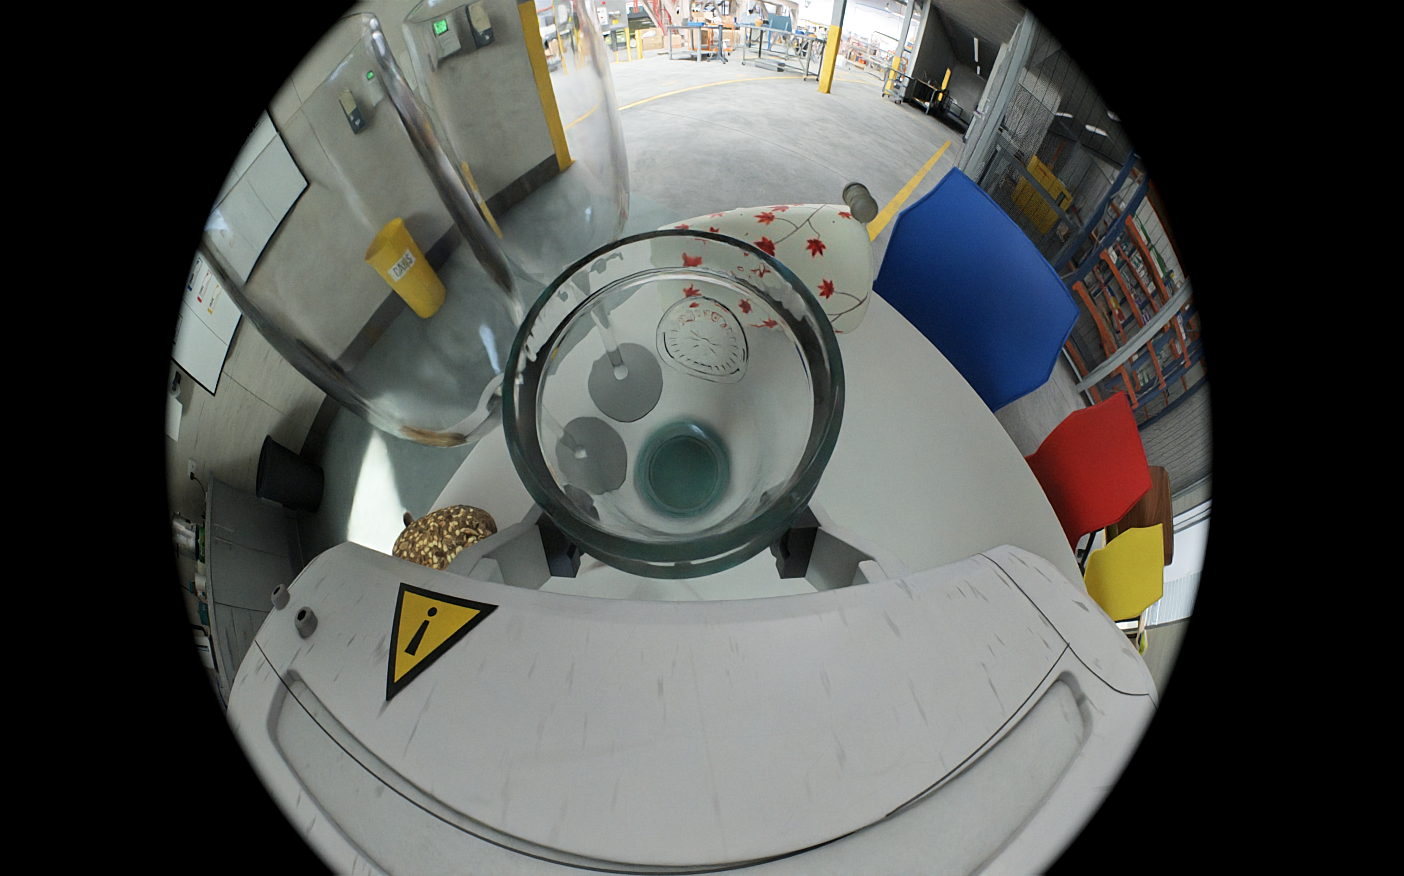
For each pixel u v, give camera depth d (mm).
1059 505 388
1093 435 248
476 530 159
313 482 847
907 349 217
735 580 171
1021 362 344
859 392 205
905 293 501
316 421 932
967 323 427
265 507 544
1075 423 284
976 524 172
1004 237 263
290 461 668
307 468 811
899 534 175
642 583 172
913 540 173
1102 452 234
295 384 694
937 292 448
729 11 4310
